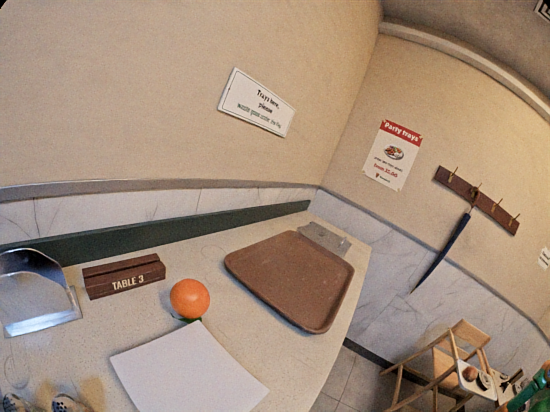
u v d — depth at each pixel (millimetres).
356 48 773
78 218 248
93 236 271
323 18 470
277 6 327
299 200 1159
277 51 440
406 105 942
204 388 164
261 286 449
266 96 509
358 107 1122
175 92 309
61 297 144
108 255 315
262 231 751
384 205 1119
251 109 494
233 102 433
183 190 460
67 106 151
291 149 792
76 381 84
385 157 1077
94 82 170
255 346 295
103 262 299
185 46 260
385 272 1141
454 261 860
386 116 1031
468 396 323
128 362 145
